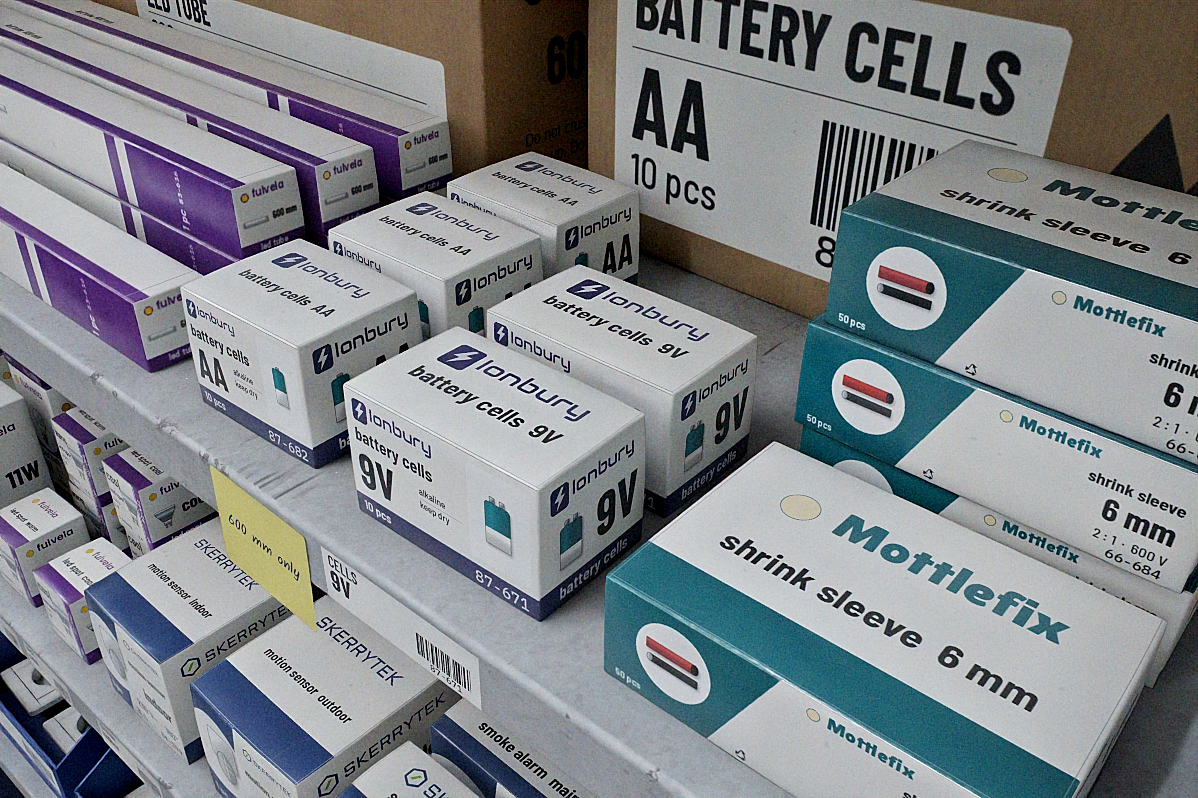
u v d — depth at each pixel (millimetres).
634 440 349
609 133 555
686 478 389
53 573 762
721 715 297
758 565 310
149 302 451
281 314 399
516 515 326
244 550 427
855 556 314
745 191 510
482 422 342
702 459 393
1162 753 306
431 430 338
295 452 413
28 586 803
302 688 627
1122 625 293
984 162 364
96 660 771
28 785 1102
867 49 439
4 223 509
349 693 625
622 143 551
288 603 419
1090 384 298
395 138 521
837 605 297
